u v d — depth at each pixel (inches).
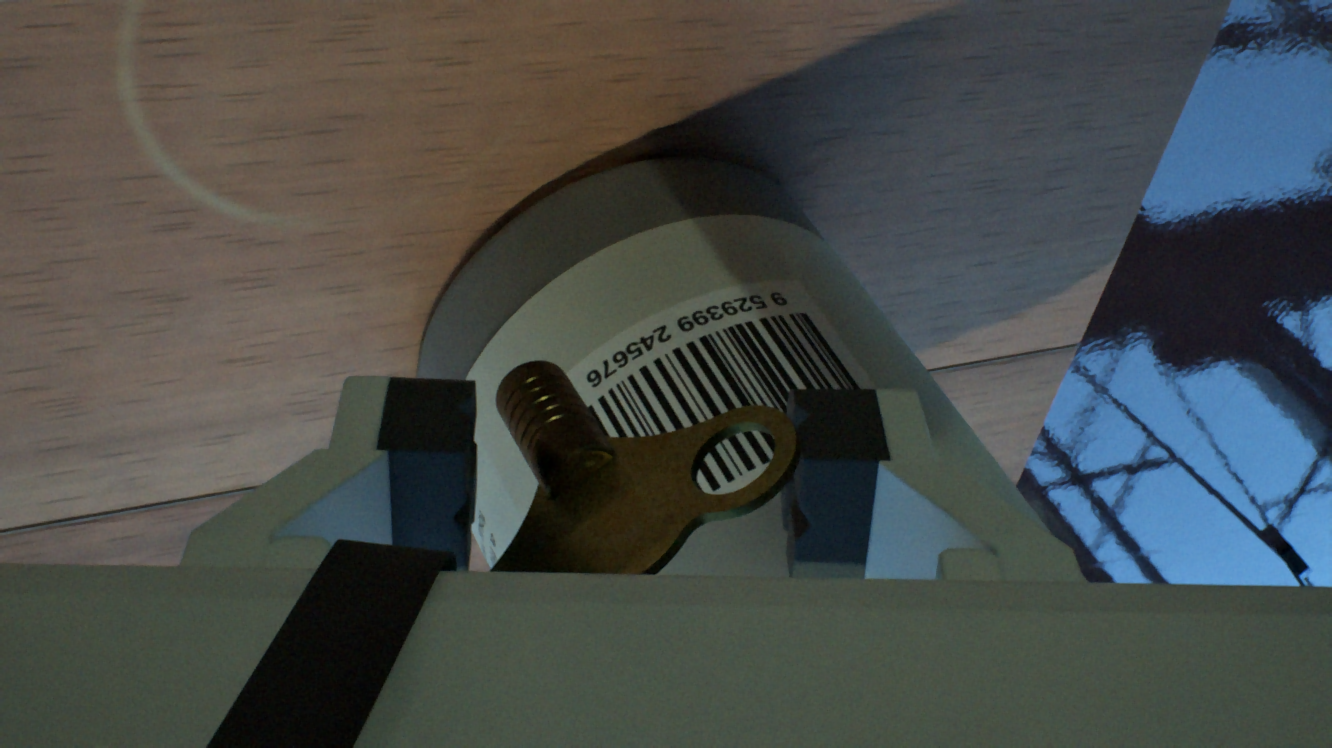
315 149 11.94
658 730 5.72
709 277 12.19
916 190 14.80
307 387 13.34
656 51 12.63
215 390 12.97
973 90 14.29
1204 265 94.21
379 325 13.23
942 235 15.33
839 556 7.97
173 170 11.57
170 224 11.84
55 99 10.87
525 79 12.30
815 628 6.17
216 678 5.81
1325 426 111.66
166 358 12.58
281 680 5.61
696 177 13.04
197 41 11.02
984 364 16.87
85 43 10.71
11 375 12.10
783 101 13.48
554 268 12.51
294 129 11.76
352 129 11.96
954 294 15.94
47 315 11.90
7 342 11.91
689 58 12.81
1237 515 114.52
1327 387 108.49
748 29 12.86
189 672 5.83
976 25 13.82
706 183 13.02
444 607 6.16
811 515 7.85
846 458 7.71
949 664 6.05
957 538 7.33
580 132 12.83
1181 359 99.35
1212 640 6.23
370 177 12.29
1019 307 16.49
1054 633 6.21
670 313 11.97
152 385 12.69
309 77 11.54
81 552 13.47
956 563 7.02
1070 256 16.30
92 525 13.33
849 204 14.56
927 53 13.80
